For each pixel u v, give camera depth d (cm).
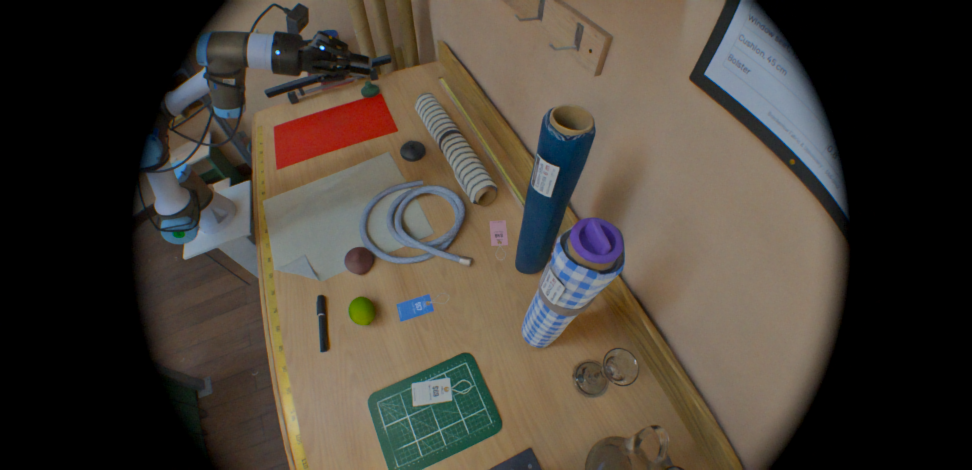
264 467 122.4
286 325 69.4
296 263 77.4
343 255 79.2
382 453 57.3
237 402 136.0
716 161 40.2
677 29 37.4
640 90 47.6
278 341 67.4
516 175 94.8
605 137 59.6
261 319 158.2
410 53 133.7
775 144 30.6
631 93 49.5
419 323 70.9
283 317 70.3
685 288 54.0
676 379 58.7
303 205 85.6
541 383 65.1
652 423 61.1
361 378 64.4
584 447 58.8
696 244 48.5
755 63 29.0
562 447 58.8
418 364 66.4
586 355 68.3
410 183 89.9
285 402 60.9
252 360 147.0
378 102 111.5
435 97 103.6
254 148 99.0
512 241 82.8
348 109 109.2
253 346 150.6
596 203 70.3
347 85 117.3
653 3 38.8
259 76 164.8
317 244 80.6
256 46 45.8
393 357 66.9
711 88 35.3
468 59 107.5
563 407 62.7
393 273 77.1
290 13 49.2
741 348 46.0
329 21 160.0
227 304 161.3
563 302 43.6
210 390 136.9
